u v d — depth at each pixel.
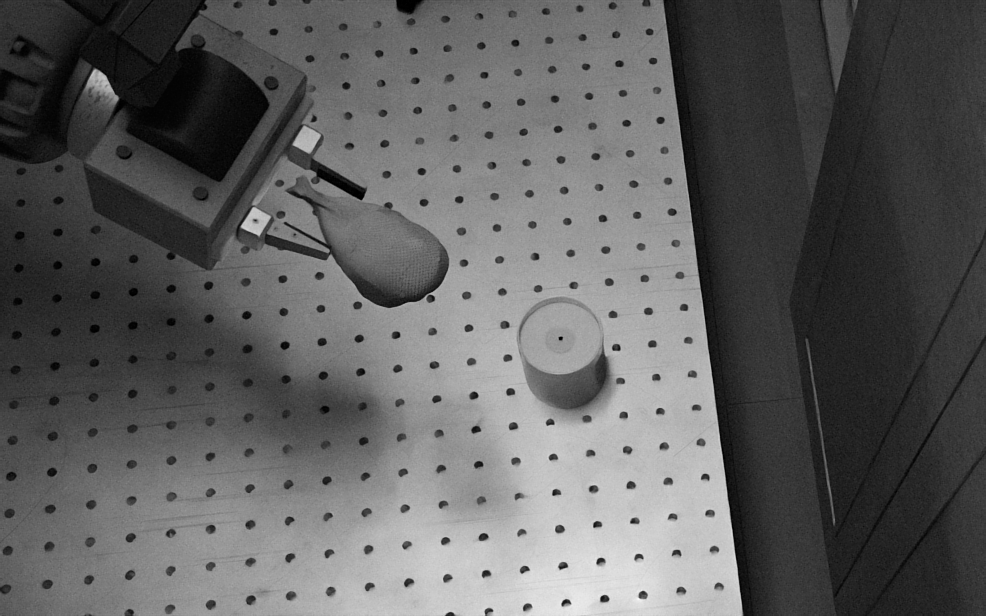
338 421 0.938
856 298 1.323
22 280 0.967
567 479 0.927
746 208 1.831
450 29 1.038
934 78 0.966
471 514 0.919
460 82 1.024
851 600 1.523
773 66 1.901
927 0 0.966
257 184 0.653
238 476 0.925
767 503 1.702
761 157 1.856
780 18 1.926
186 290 0.967
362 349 0.955
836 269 1.416
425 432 0.936
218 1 1.041
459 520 0.917
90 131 0.626
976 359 0.925
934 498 1.084
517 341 0.889
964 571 1.014
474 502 0.921
